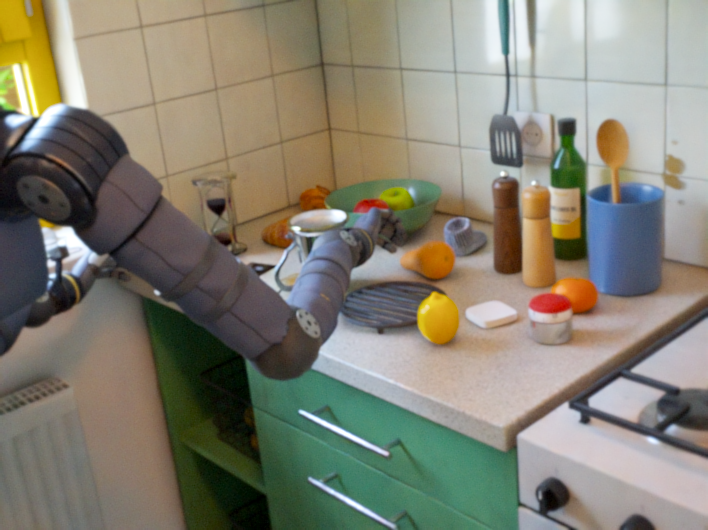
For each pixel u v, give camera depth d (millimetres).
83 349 1858
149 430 2002
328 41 2080
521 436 1139
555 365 1286
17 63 1777
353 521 1522
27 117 992
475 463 1246
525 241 1534
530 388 1233
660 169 1554
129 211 975
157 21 1820
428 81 1889
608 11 1537
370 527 1489
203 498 2095
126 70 1796
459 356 1342
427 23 1843
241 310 1057
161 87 1854
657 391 1205
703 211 1518
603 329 1375
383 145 2049
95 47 1745
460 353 1350
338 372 1384
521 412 1178
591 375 1264
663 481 1023
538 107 1703
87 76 1745
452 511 1316
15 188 968
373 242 1477
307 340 1100
